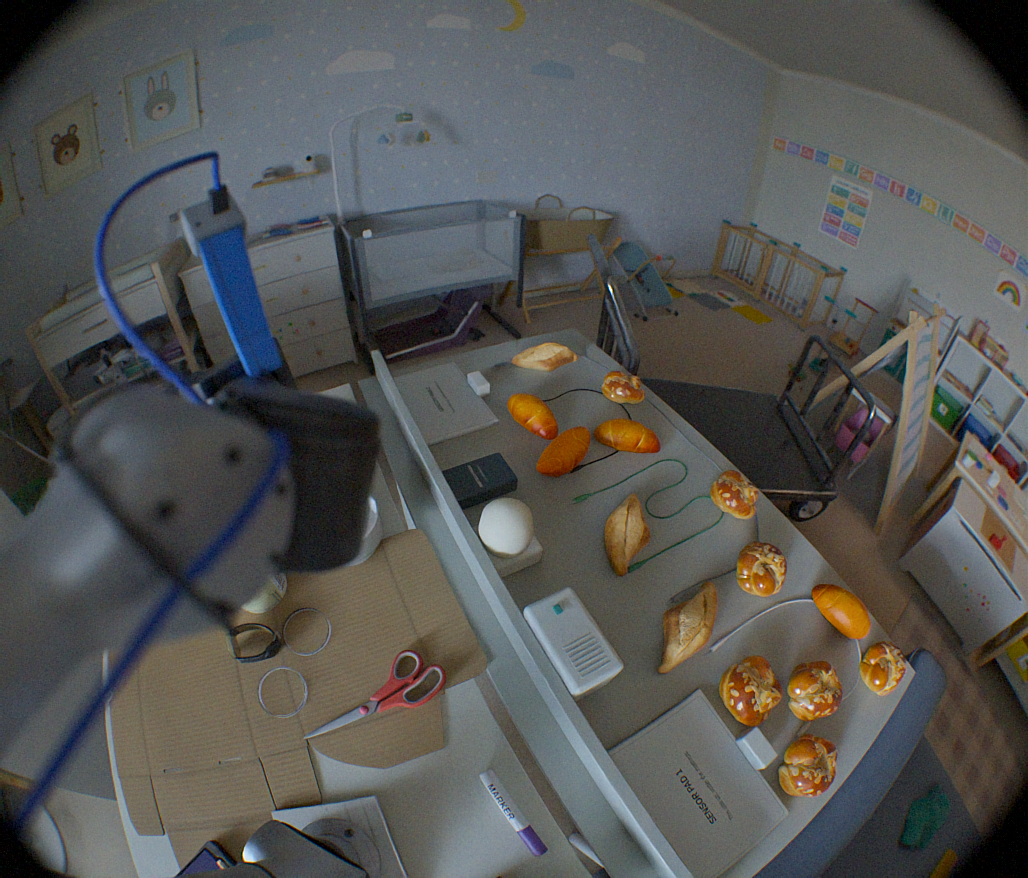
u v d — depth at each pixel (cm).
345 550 16.5
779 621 53.2
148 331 180.4
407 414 76.3
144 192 133.3
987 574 85.4
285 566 14.3
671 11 163.7
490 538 55.7
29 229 96.9
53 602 5.3
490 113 195.2
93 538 6.2
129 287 128.3
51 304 131.7
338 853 25.3
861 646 47.5
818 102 210.6
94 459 7.2
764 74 222.0
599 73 195.1
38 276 116.6
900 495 164.5
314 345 210.3
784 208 308.1
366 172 192.4
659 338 264.9
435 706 46.0
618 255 288.6
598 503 71.0
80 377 134.4
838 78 172.8
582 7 154.4
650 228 305.9
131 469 7.0
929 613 112.2
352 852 28.2
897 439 129.0
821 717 40.6
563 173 243.2
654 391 170.7
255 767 36.6
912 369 114.0
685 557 62.9
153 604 7.4
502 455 78.9
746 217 341.5
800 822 29.7
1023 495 98.3
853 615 47.2
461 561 62.4
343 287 234.6
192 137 129.5
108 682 5.2
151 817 26.1
